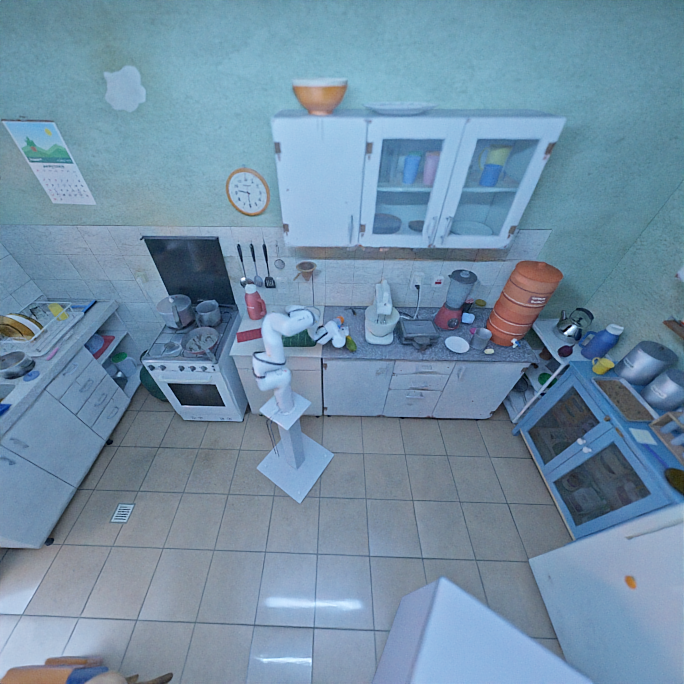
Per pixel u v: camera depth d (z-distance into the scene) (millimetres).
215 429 2403
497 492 2042
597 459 1679
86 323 2028
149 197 1689
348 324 2038
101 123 1445
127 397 2417
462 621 958
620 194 1600
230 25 1198
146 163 1564
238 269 2001
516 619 1578
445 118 1148
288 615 1593
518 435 2352
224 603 1629
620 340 1862
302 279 2041
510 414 2392
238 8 1164
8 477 1537
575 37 1190
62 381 1834
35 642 1523
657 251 1657
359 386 2085
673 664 965
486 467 2168
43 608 1618
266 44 1233
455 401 2179
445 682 864
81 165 1583
